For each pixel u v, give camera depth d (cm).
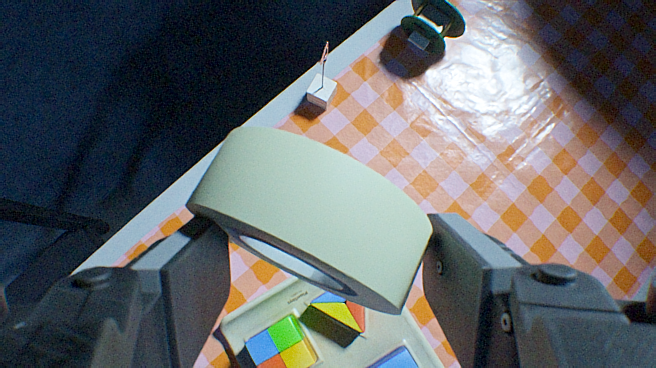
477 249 6.7
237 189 7.1
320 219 6.7
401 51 46.0
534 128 44.0
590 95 44.8
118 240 41.7
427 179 42.8
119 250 41.4
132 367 5.2
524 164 42.9
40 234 121.3
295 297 39.3
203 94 131.1
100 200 123.7
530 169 42.8
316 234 6.6
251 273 40.8
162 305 6.1
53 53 135.2
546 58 45.9
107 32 136.7
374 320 38.4
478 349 6.2
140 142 127.7
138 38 136.0
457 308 7.1
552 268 5.2
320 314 38.8
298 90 45.2
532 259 40.9
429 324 39.7
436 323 39.7
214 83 132.0
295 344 35.9
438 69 45.6
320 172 6.9
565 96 44.8
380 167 43.2
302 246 6.5
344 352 37.8
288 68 133.0
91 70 133.5
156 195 124.0
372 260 6.9
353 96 44.9
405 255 7.5
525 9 47.4
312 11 137.7
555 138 43.6
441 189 42.5
